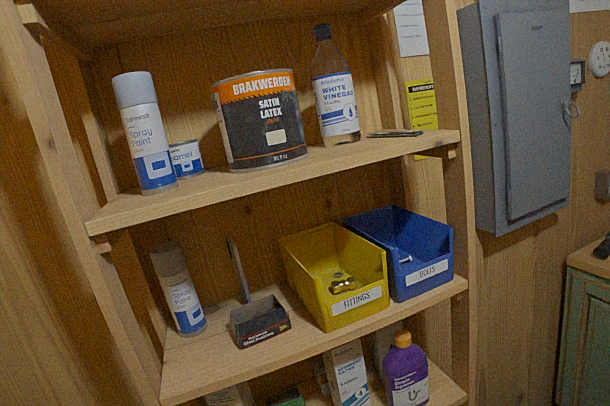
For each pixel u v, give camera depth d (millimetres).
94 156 589
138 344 495
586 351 1161
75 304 683
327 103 641
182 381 535
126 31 565
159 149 521
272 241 809
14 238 620
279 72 527
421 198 931
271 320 614
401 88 847
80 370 711
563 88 890
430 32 587
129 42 627
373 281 683
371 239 685
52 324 674
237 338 593
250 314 667
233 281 796
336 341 588
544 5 842
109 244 451
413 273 636
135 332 499
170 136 690
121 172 670
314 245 813
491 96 832
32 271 642
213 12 579
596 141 1173
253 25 700
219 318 715
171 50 657
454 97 580
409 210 844
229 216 764
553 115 894
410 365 707
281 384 898
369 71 809
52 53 585
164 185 530
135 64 639
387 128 824
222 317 717
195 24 624
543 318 1268
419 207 935
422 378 726
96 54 611
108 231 431
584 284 1109
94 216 446
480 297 1100
